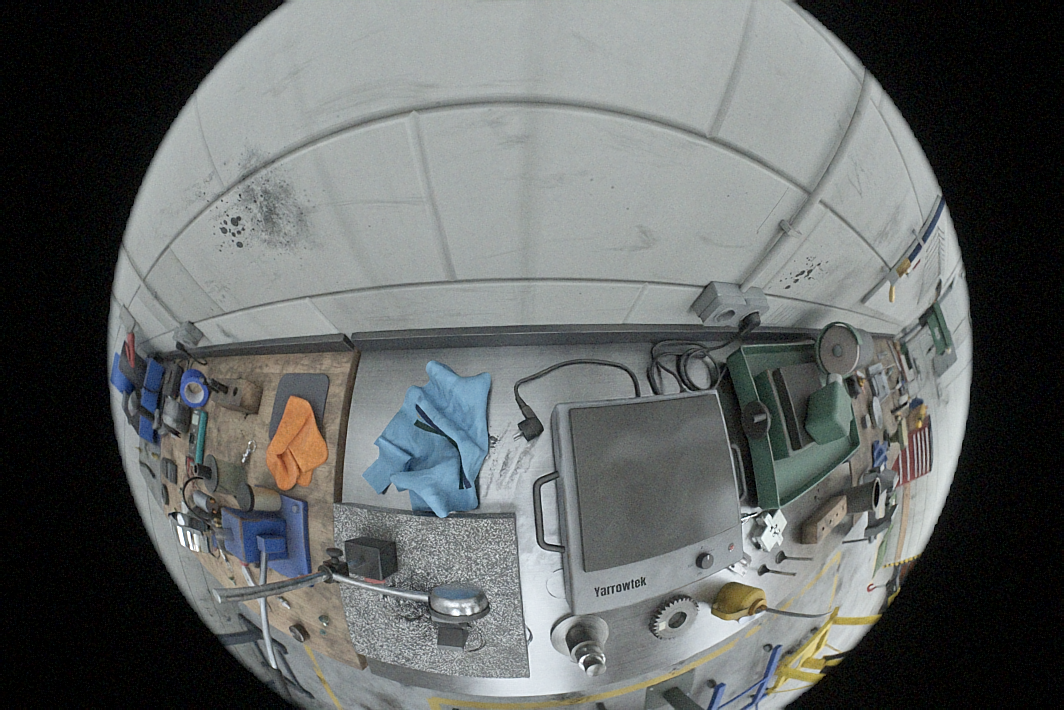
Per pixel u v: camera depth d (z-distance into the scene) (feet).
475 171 0.753
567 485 1.143
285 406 1.345
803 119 0.390
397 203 0.808
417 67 0.396
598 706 1.620
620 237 1.062
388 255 1.024
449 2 0.222
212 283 0.769
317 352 1.573
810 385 1.315
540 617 0.980
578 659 0.660
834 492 1.262
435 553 0.957
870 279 1.130
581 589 0.904
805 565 0.971
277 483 1.049
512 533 1.044
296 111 0.352
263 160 0.432
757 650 1.804
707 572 0.920
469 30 0.324
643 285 1.374
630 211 0.938
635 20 0.289
